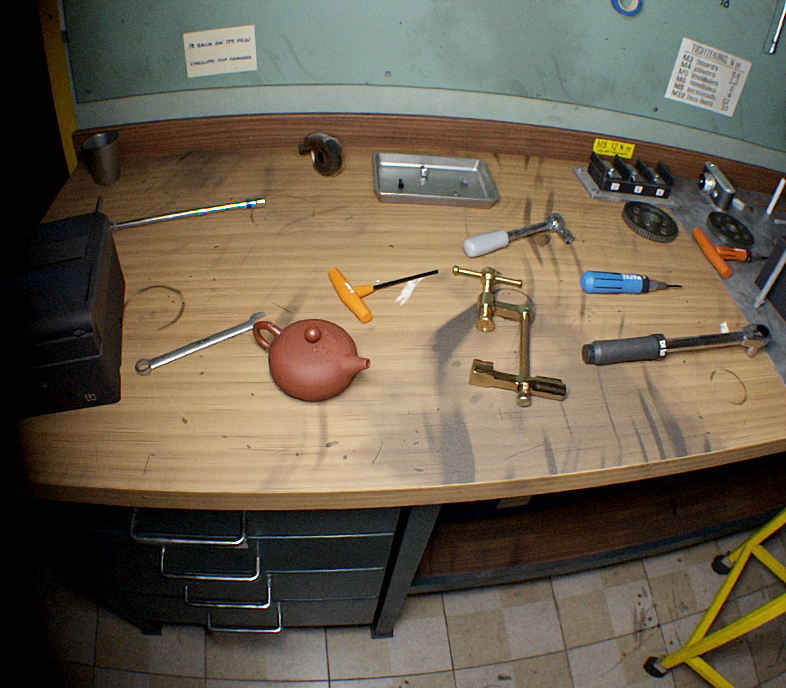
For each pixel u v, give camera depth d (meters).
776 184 1.150
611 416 0.634
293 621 1.056
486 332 0.713
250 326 0.677
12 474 0.497
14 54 2.173
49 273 0.548
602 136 1.048
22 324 0.481
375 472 0.560
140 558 0.750
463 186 0.956
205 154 0.981
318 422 0.597
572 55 0.918
